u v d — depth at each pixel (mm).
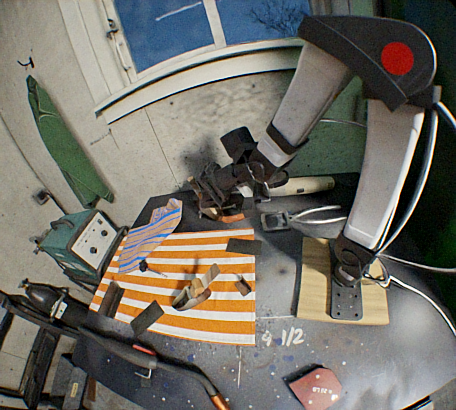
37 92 336
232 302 327
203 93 461
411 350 125
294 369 198
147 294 380
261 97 455
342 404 120
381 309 205
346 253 212
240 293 337
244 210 383
